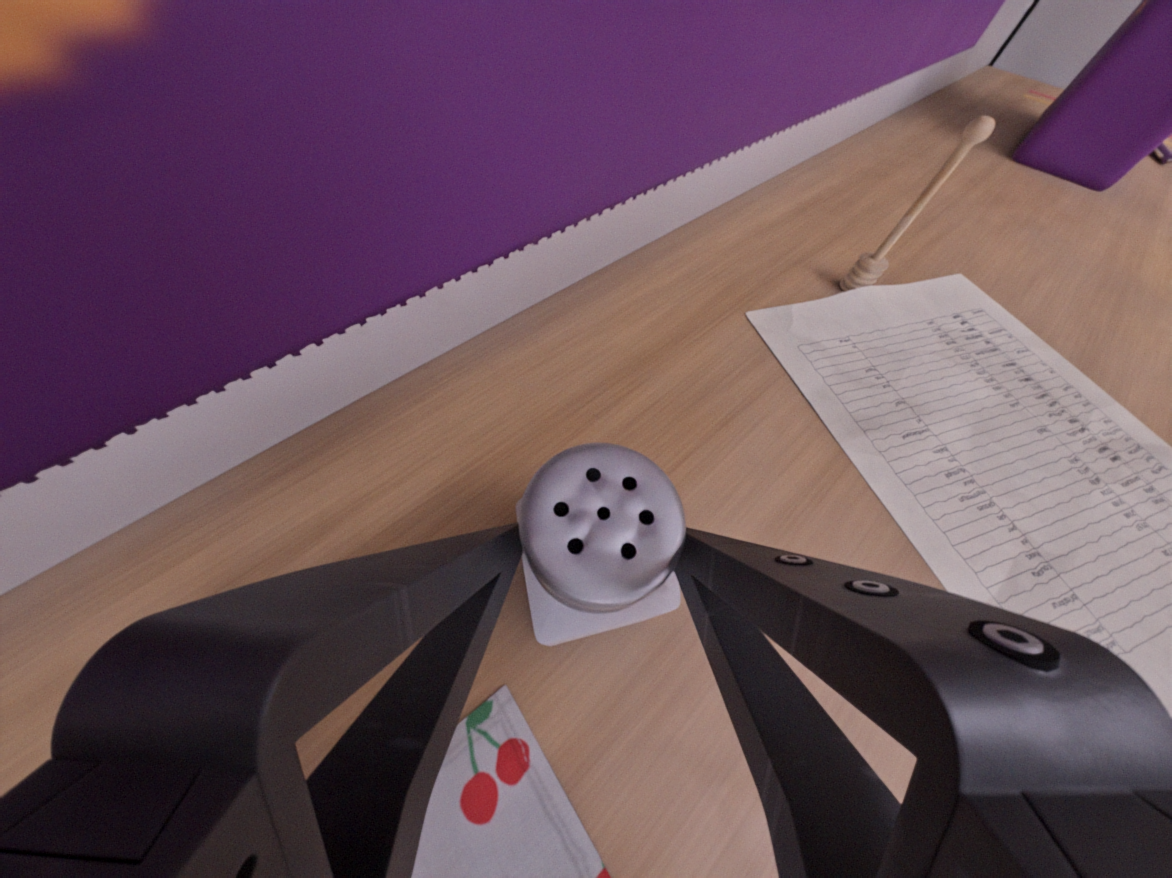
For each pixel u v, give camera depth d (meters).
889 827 0.051
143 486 0.163
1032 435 0.223
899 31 0.102
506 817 0.127
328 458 0.193
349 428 0.202
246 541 0.169
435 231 0.052
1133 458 0.218
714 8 0.058
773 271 0.294
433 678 0.068
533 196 0.059
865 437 0.216
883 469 0.205
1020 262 0.320
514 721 0.140
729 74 0.069
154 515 0.173
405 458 0.195
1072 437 0.224
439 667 0.070
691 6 0.055
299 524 0.175
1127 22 0.391
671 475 0.198
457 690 0.069
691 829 0.128
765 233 0.321
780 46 0.074
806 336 0.256
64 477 0.141
